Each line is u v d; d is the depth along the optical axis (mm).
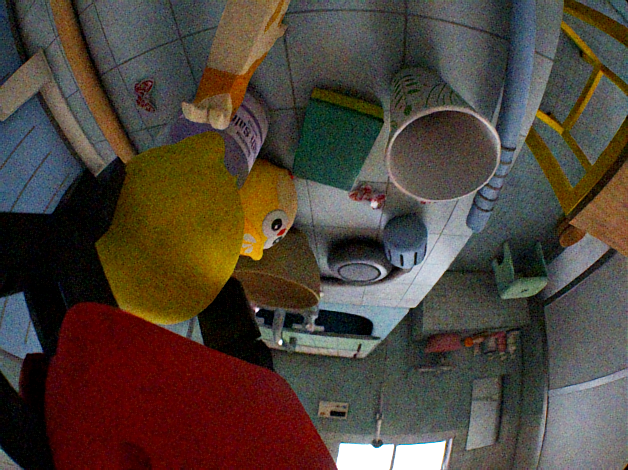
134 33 158
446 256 434
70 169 301
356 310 761
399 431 1367
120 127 260
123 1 119
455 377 1532
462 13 123
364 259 411
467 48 149
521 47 104
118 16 133
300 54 190
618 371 371
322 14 154
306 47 184
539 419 921
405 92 151
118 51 172
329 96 212
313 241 455
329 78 208
